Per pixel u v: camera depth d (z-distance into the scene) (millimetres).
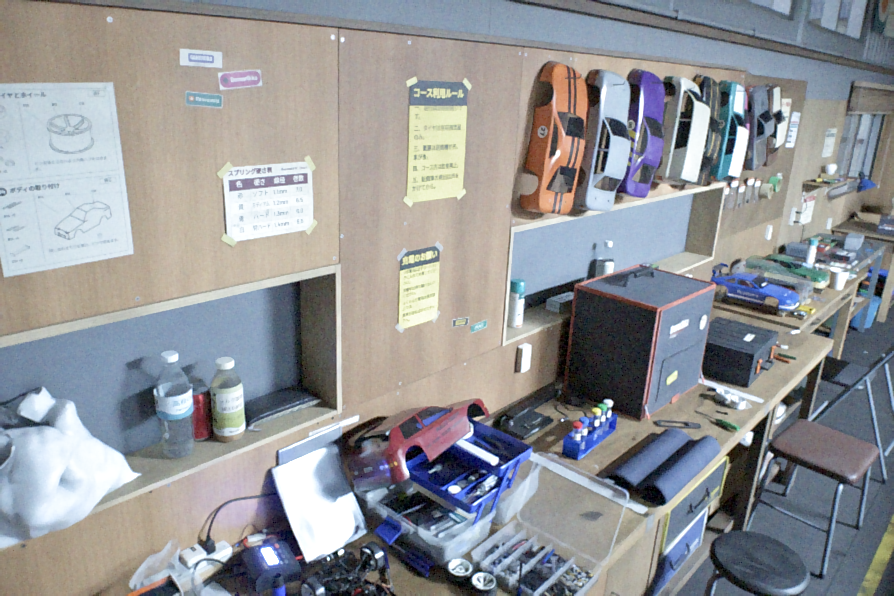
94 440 1247
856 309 5003
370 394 1745
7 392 1224
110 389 1370
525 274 2397
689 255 3349
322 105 1415
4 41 970
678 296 2245
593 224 2668
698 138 2502
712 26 2942
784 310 3383
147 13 1110
